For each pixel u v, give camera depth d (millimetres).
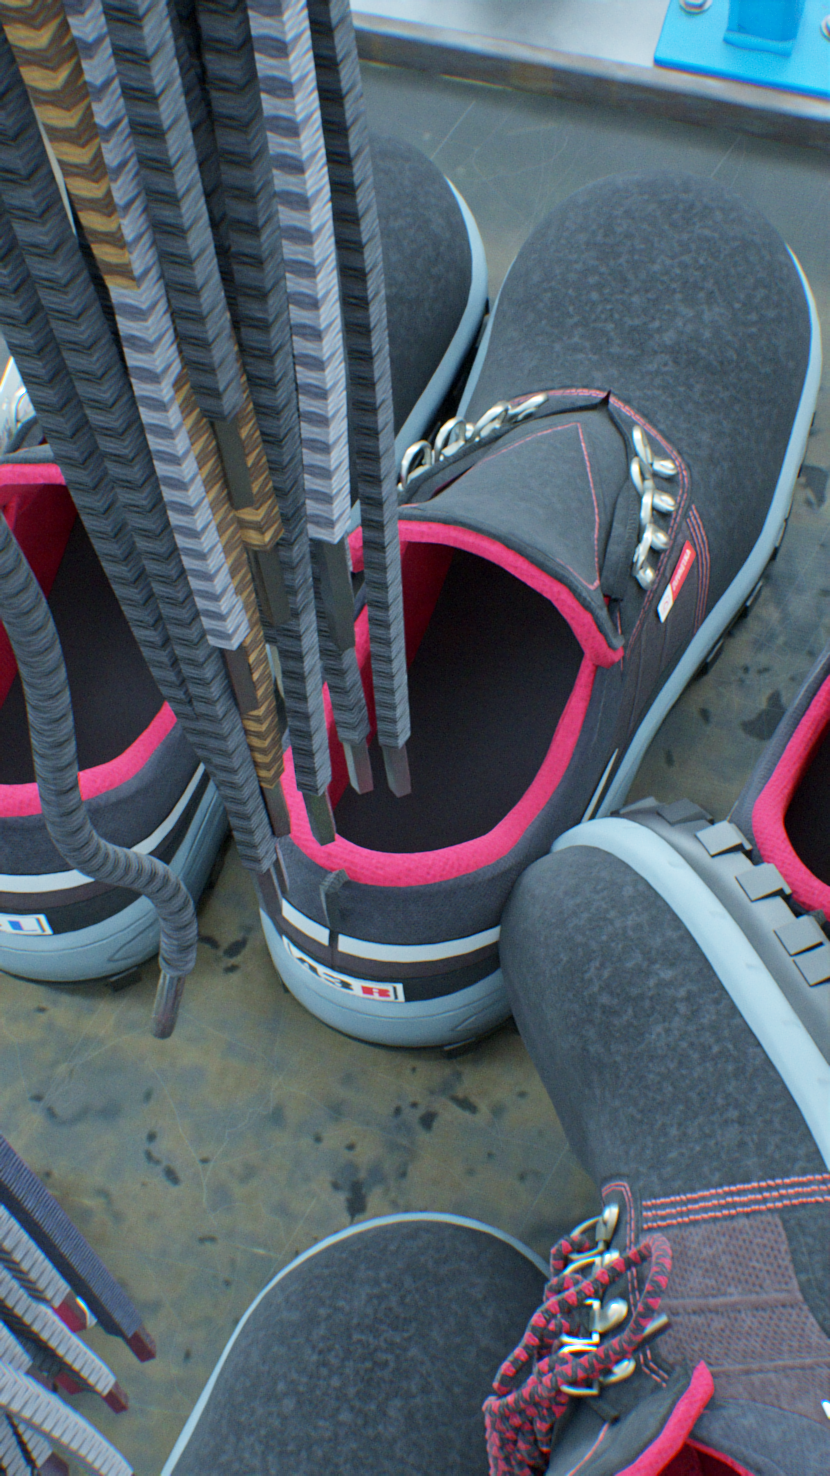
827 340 981
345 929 794
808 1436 677
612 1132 753
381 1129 881
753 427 898
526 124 1021
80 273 228
